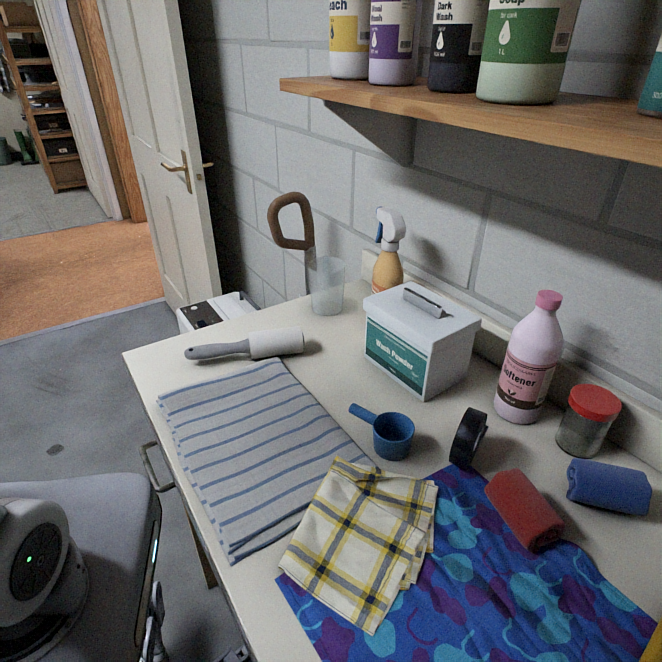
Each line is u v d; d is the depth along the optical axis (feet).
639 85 1.789
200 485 2.036
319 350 2.938
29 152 19.589
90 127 11.953
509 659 1.491
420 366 2.442
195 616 4.330
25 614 1.454
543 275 2.407
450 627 1.574
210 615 4.338
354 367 2.790
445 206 2.844
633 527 1.894
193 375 2.726
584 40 1.905
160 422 2.400
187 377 2.710
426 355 2.373
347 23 2.323
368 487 2.018
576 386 2.169
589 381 2.291
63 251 11.457
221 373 2.742
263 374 2.691
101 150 12.216
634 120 1.384
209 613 4.352
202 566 4.308
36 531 1.472
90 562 1.844
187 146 5.009
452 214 2.815
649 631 1.563
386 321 2.534
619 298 2.108
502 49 1.590
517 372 2.231
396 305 2.581
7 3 17.093
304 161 4.119
